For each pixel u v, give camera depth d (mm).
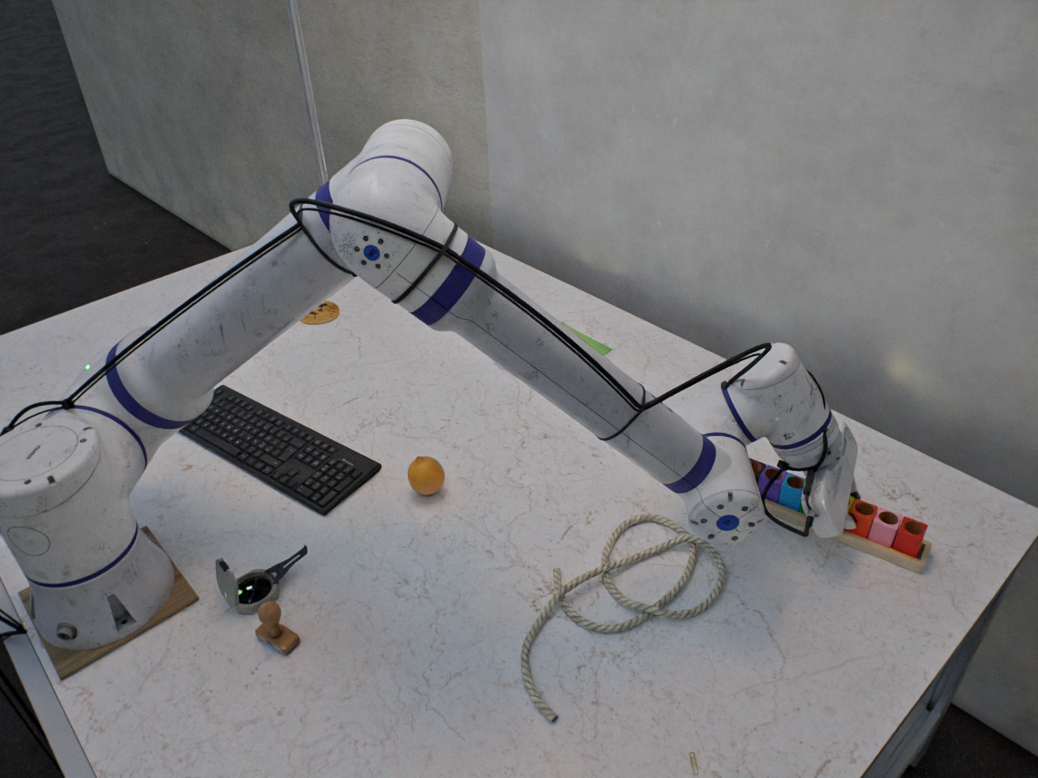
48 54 7626
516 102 2007
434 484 1330
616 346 1724
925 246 1411
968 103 1259
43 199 4538
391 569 1233
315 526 1313
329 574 1229
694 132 1662
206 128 3471
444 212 2440
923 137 1333
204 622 1160
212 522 1327
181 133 3706
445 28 2078
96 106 4460
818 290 1610
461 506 1341
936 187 1353
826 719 1006
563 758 977
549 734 1003
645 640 1113
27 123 5777
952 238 1370
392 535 1292
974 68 1231
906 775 1688
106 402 1131
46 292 3607
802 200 1549
